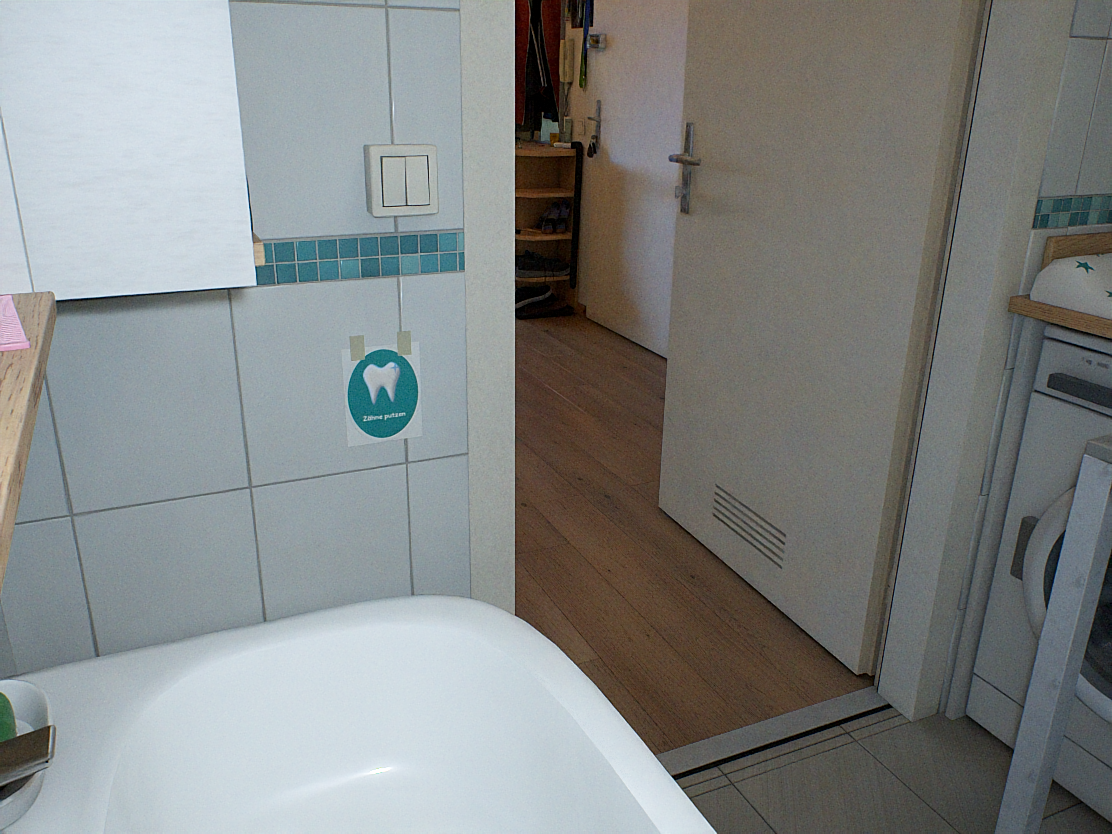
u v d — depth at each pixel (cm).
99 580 110.5
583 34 465.9
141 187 60.8
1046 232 158.9
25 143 57.3
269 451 114.0
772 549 228.4
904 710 191.8
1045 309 153.5
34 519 105.1
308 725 70.0
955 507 173.5
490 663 68.9
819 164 194.7
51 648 110.7
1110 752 161.0
